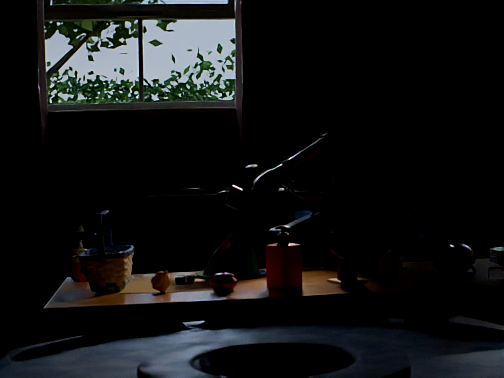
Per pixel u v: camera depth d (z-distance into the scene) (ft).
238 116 15.982
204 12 16.139
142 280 9.165
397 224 14.534
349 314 14.581
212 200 15.049
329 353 2.918
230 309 6.048
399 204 17.094
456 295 8.232
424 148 17.115
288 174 8.342
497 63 16.973
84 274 8.260
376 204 16.997
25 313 15.756
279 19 16.330
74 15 15.643
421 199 17.180
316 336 3.116
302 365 2.943
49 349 3.145
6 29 14.906
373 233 14.372
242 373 2.909
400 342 3.208
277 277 8.206
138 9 15.917
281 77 16.423
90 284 8.215
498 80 16.990
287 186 16.605
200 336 3.421
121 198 15.916
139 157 15.985
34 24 14.917
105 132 15.820
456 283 8.350
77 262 9.147
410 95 16.976
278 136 16.004
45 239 14.353
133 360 2.976
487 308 17.650
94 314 7.545
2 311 15.664
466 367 2.756
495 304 17.680
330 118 16.620
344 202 8.478
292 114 16.521
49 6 15.570
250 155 16.414
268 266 8.280
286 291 8.074
